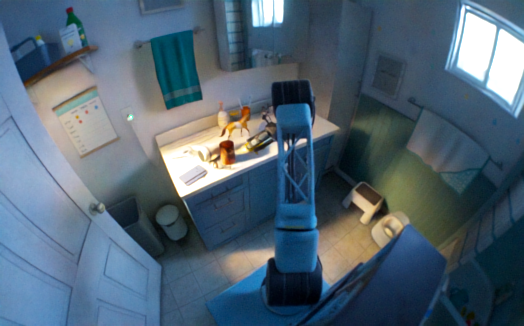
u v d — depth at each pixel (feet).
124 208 4.534
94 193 3.905
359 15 2.759
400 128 3.917
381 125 4.431
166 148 4.044
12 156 1.144
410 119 3.514
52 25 1.429
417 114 3.303
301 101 1.458
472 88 1.701
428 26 1.864
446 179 2.930
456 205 2.976
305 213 1.360
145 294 3.735
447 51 1.822
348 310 0.617
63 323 1.404
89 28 1.876
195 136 4.230
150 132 3.824
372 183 5.566
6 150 1.054
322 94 4.356
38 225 1.469
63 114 2.511
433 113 2.744
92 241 2.445
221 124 4.287
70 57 1.533
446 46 1.776
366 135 5.060
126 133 3.534
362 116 4.885
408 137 3.799
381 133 4.544
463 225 2.845
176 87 3.209
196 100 3.617
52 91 2.147
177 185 3.226
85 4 1.540
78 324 1.620
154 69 3.014
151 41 2.426
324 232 5.369
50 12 1.248
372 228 5.235
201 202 3.555
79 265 2.030
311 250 1.341
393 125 4.078
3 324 0.616
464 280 2.642
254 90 4.437
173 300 4.356
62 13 1.402
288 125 1.475
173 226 4.990
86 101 2.654
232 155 3.351
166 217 4.869
